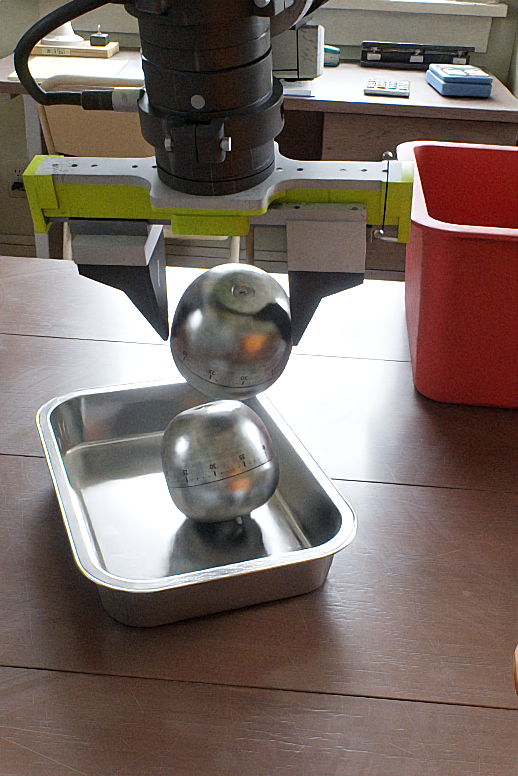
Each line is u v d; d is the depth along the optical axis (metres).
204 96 0.375
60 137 1.960
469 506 0.588
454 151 0.842
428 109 1.859
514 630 0.488
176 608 0.473
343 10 2.350
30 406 0.679
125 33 2.432
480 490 0.606
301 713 0.431
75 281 0.903
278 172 0.421
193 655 0.462
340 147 1.928
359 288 0.919
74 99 0.407
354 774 0.402
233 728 0.422
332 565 0.529
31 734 0.414
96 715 0.425
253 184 0.410
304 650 0.468
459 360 0.683
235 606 0.489
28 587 0.502
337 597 0.505
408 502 0.589
